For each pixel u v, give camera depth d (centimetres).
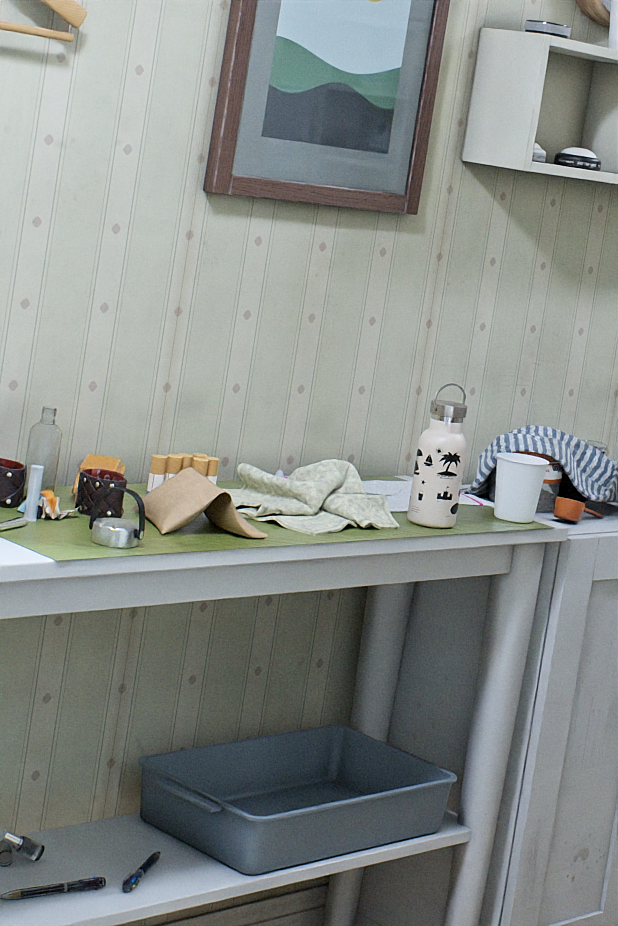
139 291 281.4
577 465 327.9
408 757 305.1
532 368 347.7
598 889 325.0
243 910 313.6
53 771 282.5
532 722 307.6
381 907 324.8
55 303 271.0
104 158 273.6
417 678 323.0
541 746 306.9
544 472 300.0
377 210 310.6
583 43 323.5
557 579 305.9
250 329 297.9
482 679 302.3
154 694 294.3
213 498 255.8
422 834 295.6
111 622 286.3
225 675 304.3
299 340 305.6
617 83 343.3
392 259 318.0
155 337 284.7
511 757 309.2
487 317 337.0
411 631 324.5
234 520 257.7
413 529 281.7
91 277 274.9
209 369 293.1
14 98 261.5
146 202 280.0
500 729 301.5
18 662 275.2
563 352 353.4
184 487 259.5
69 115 268.3
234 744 298.2
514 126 318.9
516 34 320.0
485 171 331.3
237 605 304.1
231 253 293.0
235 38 284.6
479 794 301.5
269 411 303.1
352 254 311.3
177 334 287.6
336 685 322.8
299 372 306.6
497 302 338.3
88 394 277.4
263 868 271.3
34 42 262.5
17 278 265.9
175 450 290.5
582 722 315.1
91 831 277.6
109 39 271.3
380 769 308.3
